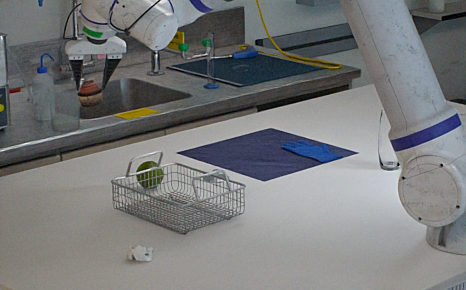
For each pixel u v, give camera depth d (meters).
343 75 4.452
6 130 3.791
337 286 2.589
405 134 2.564
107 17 2.921
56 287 2.607
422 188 2.564
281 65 4.553
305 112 3.946
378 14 2.548
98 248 2.826
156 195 3.184
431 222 2.574
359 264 2.705
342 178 3.291
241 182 3.274
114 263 2.736
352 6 2.568
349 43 5.375
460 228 2.739
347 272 2.662
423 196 2.568
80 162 3.471
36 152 3.659
